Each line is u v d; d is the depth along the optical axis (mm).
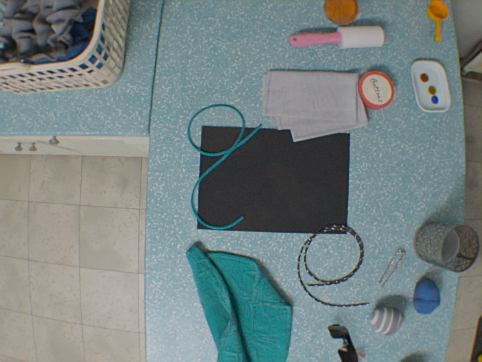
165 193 823
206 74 833
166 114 829
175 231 820
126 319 1700
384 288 816
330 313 814
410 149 828
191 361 809
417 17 841
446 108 813
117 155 1572
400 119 830
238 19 838
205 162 823
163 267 817
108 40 696
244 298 811
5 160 1726
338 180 822
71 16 669
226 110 830
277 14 839
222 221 819
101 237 1714
